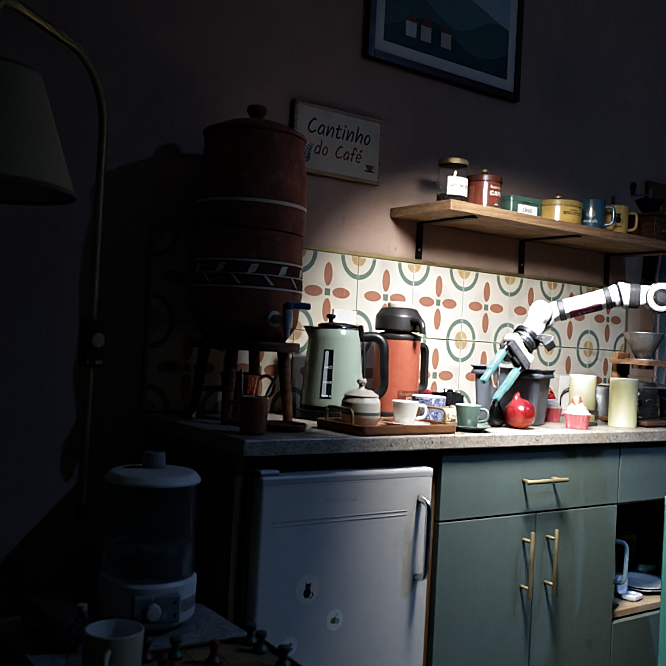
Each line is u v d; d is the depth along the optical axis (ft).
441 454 6.125
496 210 7.381
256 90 6.912
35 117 4.409
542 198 8.932
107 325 6.219
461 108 8.236
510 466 6.525
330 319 6.772
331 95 7.343
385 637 5.787
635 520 9.400
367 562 5.686
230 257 5.885
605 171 9.531
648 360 7.896
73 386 6.081
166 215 6.474
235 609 5.220
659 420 8.034
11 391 5.833
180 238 6.508
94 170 6.144
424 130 7.966
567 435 6.827
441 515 6.117
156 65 6.407
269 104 6.985
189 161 6.577
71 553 6.093
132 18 6.291
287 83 7.082
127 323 6.308
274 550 5.260
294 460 5.944
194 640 4.567
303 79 7.174
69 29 6.022
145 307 6.388
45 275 5.953
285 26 7.062
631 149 9.799
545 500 6.765
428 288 7.984
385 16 7.619
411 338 6.967
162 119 6.442
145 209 6.375
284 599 5.309
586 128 9.328
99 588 4.694
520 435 6.508
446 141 8.129
